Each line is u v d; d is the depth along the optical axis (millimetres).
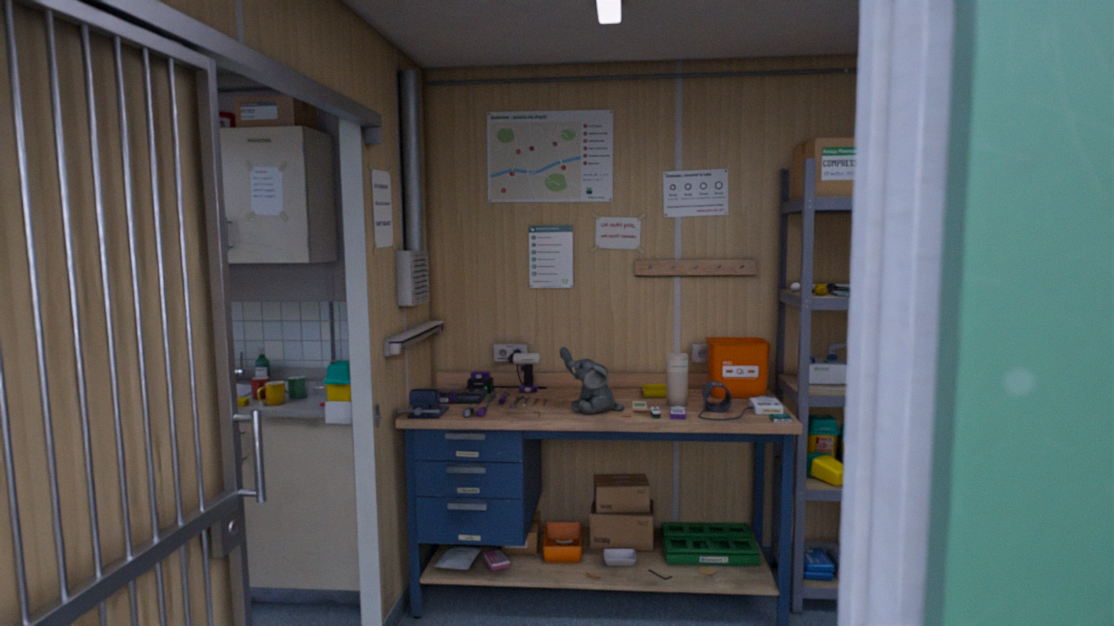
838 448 3296
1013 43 312
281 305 3457
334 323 3443
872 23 422
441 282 3374
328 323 3446
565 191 3267
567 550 3025
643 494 3160
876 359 440
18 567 1050
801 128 3144
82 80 1215
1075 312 317
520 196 3289
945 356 354
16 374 1083
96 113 1248
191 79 1522
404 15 2488
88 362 1229
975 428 334
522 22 2583
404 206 2958
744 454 3339
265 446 2936
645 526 3134
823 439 3129
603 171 3241
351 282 2569
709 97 3164
